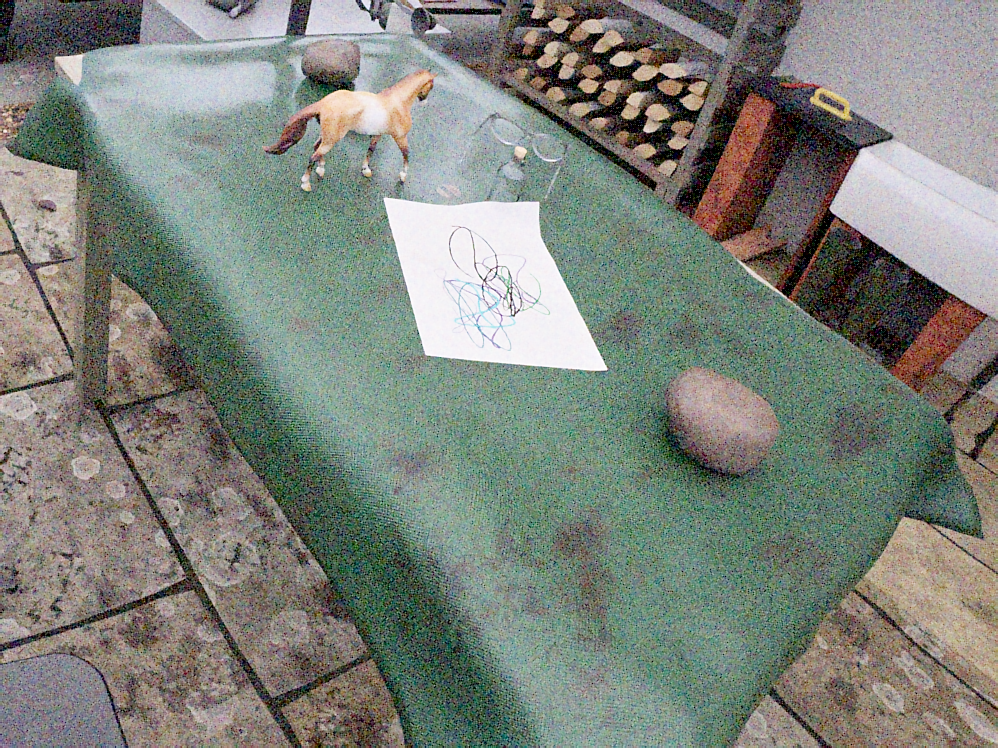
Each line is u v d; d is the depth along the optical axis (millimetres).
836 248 1967
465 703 515
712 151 2901
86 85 1128
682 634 503
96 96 1091
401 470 615
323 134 930
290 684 1148
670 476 653
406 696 565
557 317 835
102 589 1245
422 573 562
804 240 2221
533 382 740
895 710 1159
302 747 1060
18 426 1507
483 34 4217
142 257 941
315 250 869
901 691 1191
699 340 840
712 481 652
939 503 806
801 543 581
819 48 2395
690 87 2600
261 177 988
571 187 1112
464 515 577
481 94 1342
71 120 1159
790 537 587
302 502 692
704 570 559
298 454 684
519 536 568
